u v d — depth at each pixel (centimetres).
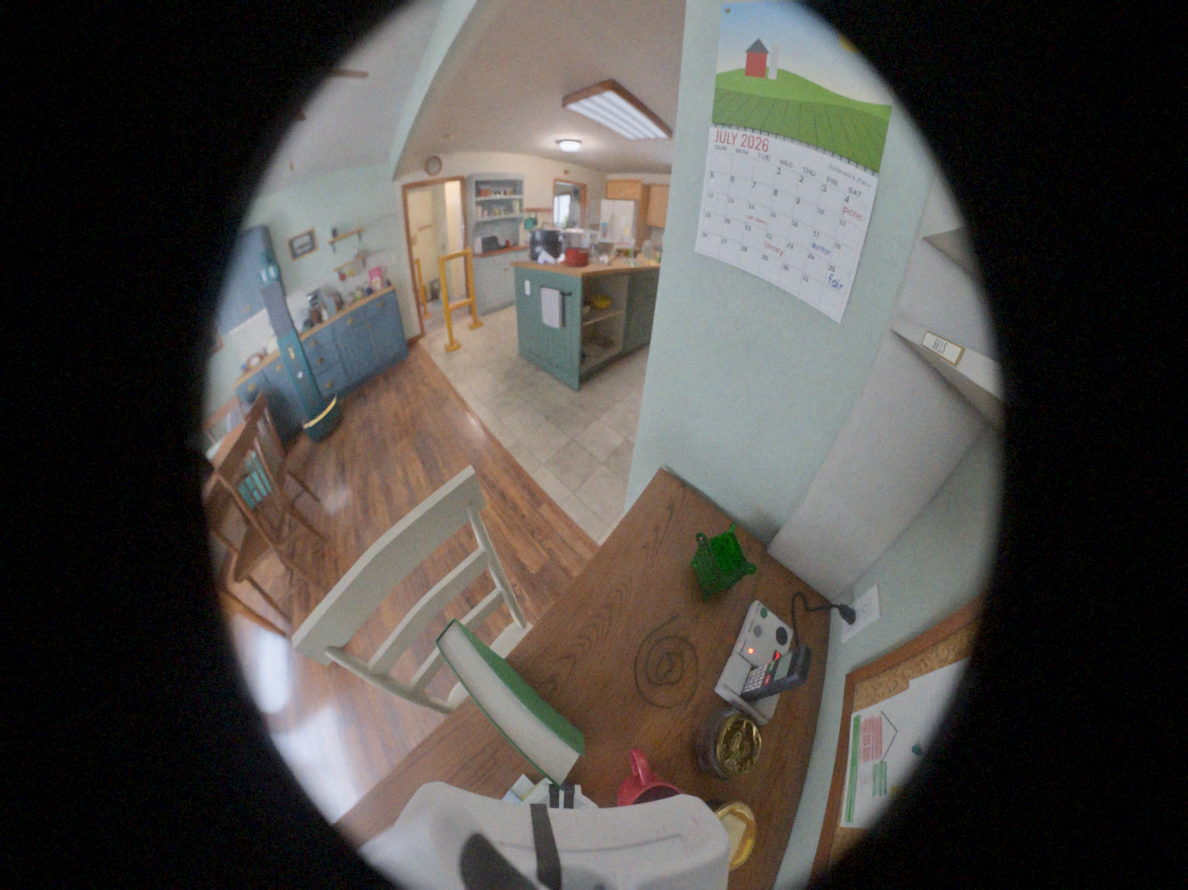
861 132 10.3
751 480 50.6
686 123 27.2
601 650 36.3
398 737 50.7
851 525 31.4
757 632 34.0
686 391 54.3
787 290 30.4
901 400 19.1
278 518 54.1
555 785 11.5
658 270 261.3
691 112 25.5
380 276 212.1
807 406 35.8
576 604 41.4
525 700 17.1
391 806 11.4
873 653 19.2
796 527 41.5
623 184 398.8
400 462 153.5
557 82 112.1
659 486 61.3
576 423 199.9
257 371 87.2
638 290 242.4
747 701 26.9
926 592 13.2
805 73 10.9
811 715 23.9
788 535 43.6
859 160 12.6
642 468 74.3
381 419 184.3
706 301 42.6
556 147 278.5
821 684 27.2
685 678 33.1
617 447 185.6
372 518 117.9
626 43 69.0
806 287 27.8
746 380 43.4
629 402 225.6
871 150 10.6
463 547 121.4
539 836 5.6
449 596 41.4
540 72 96.6
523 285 221.8
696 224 36.7
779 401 39.9
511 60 77.8
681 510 56.9
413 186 197.6
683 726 27.6
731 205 30.3
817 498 36.2
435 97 68.8
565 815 8.0
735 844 11.2
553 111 162.5
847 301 23.8
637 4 40.9
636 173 417.5
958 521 10.6
